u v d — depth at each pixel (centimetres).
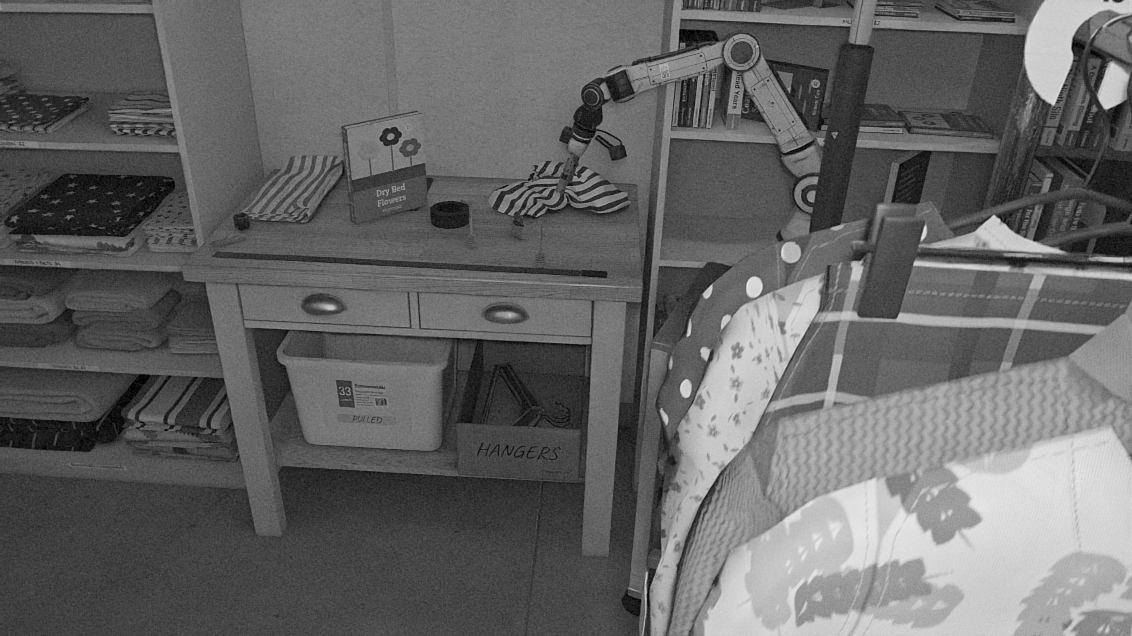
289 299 191.8
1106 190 225.5
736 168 228.5
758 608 38.0
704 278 193.6
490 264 189.2
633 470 247.1
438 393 215.7
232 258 188.9
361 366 209.3
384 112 227.3
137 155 235.9
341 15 215.5
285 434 229.6
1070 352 47.6
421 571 218.7
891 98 217.1
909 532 36.0
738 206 233.7
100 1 179.3
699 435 56.7
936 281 45.6
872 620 38.5
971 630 38.5
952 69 212.6
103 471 242.9
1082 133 191.9
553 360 254.2
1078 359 39.3
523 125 227.0
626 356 260.3
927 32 208.7
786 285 56.6
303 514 235.2
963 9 183.4
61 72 225.4
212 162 204.9
